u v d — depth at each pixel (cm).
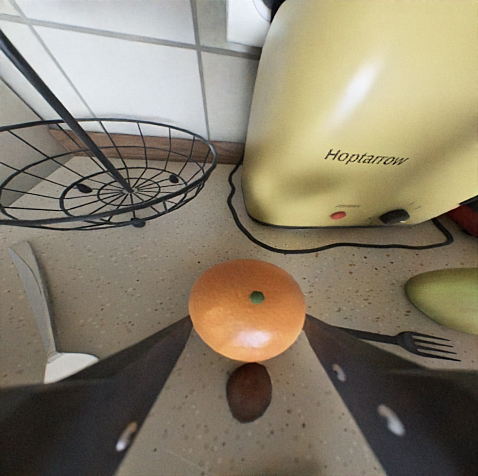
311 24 6.2
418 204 15.6
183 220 18.7
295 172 11.1
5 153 17.3
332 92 7.0
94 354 10.2
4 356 9.9
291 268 16.1
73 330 11.1
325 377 10.9
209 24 14.9
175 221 18.5
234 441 8.7
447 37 5.5
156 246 16.1
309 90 7.3
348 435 9.3
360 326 13.2
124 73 17.6
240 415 8.3
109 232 16.6
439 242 21.0
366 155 9.6
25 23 14.2
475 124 8.3
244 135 25.0
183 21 14.6
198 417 9.1
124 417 5.0
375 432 5.0
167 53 16.4
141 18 14.3
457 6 5.0
